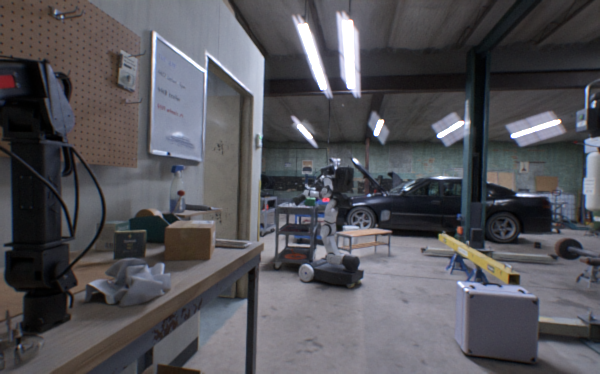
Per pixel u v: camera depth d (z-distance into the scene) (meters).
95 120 1.143
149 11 1.493
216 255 1.084
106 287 0.674
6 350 0.455
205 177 3.052
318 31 4.877
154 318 0.620
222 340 2.200
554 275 4.184
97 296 0.674
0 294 0.658
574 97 6.337
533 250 5.918
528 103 7.023
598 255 3.598
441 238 4.779
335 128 10.738
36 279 0.493
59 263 0.512
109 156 1.213
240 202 3.037
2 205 0.897
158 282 0.651
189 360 1.942
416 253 5.327
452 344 2.241
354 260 3.438
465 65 5.655
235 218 2.991
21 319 0.555
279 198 13.908
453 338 2.332
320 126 10.287
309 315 2.665
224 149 3.014
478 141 5.353
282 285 3.433
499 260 4.984
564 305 3.083
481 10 4.482
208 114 3.046
